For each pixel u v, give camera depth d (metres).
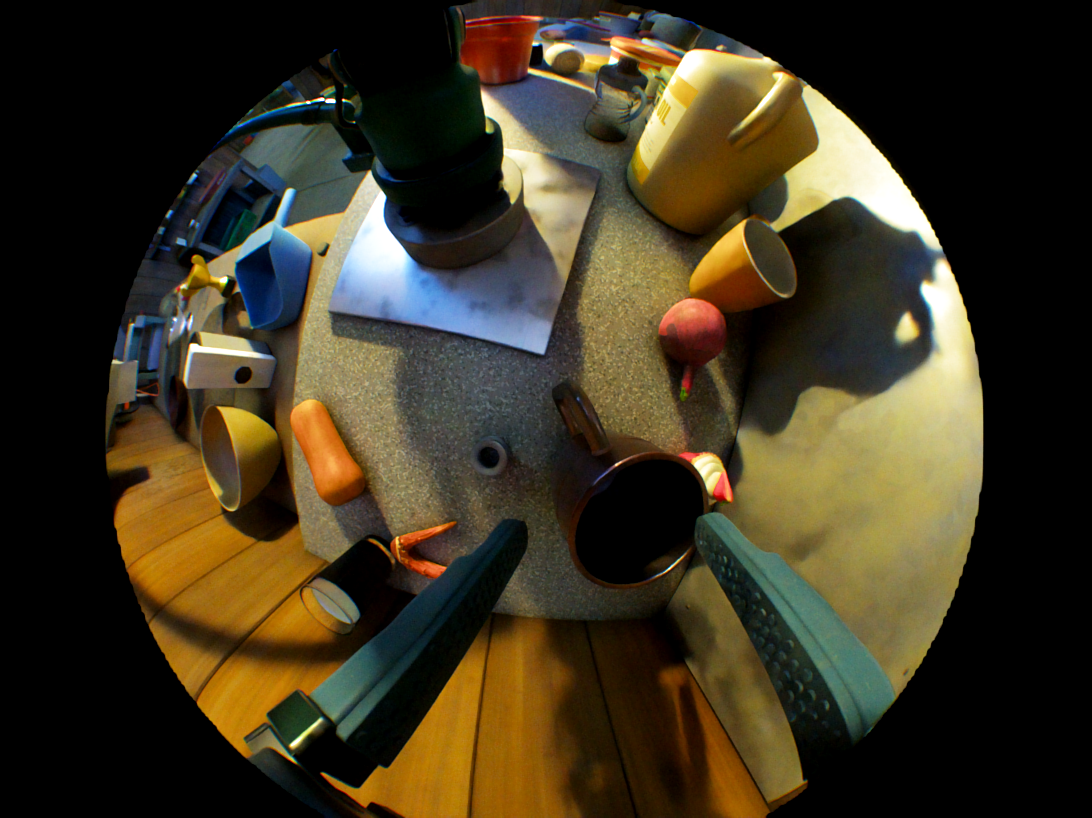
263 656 0.075
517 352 0.228
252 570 0.153
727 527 0.067
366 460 0.232
